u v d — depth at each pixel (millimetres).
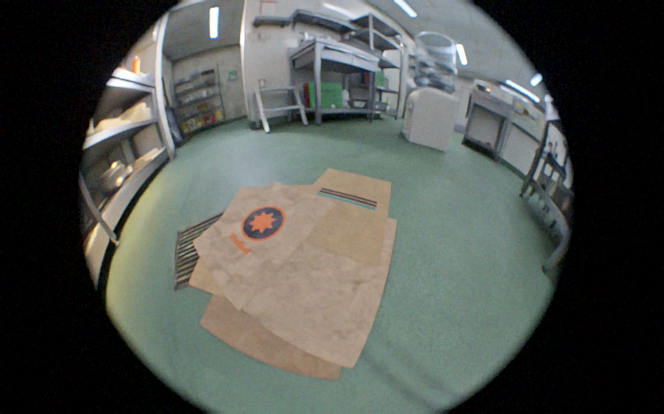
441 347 90
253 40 731
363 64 1069
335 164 560
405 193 408
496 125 911
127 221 241
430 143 870
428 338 112
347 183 444
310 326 151
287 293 191
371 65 1119
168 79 1120
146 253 180
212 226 293
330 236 284
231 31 1156
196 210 342
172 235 254
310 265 234
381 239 275
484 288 140
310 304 179
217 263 218
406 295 182
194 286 168
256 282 199
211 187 445
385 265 230
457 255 223
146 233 232
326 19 755
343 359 109
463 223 294
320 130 1102
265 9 470
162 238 237
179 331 84
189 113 2206
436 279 193
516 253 157
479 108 1041
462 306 134
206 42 1108
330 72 1457
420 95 689
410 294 182
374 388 64
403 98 2634
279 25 720
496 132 960
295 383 76
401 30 1319
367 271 224
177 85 1545
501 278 133
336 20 772
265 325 145
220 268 211
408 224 308
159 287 132
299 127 1250
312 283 207
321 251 258
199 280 181
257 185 445
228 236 274
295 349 121
